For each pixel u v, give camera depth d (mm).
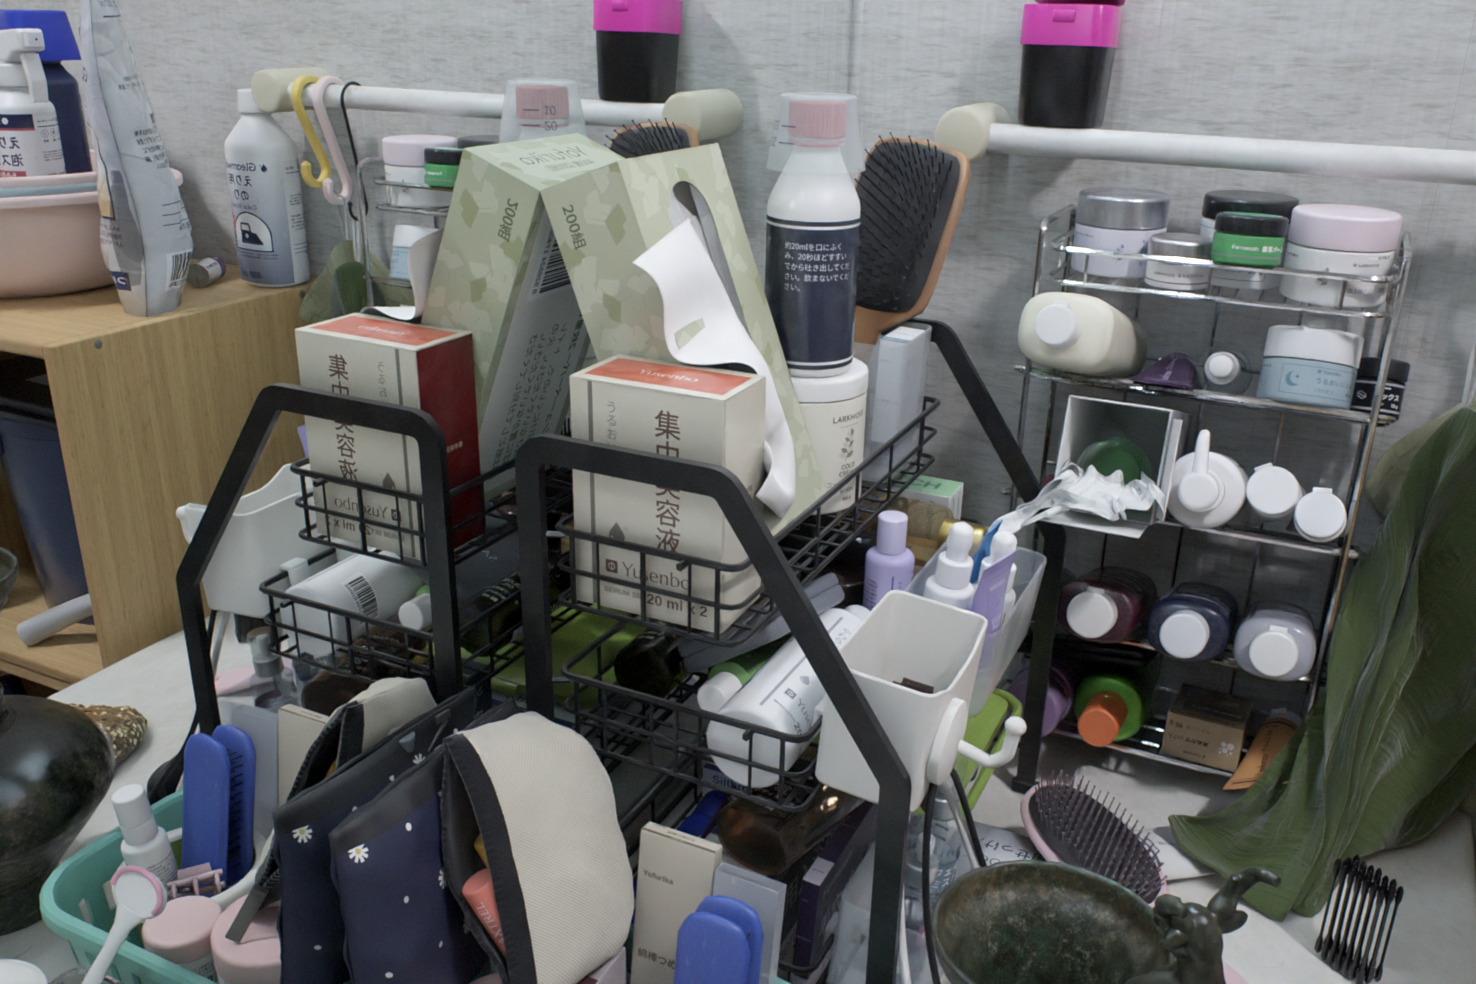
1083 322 855
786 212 751
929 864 652
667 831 680
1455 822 974
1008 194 1022
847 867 752
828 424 792
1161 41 936
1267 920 864
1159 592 1074
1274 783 914
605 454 632
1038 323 845
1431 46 862
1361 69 885
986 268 1050
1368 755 880
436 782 646
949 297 1073
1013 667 1159
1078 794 889
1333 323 946
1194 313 988
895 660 728
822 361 779
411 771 643
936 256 887
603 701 700
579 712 711
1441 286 906
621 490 654
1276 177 931
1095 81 912
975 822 902
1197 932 418
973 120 942
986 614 707
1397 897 784
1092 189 937
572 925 647
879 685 622
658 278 651
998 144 949
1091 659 1031
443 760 658
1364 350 942
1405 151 836
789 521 745
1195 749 984
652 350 680
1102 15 894
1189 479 819
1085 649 1032
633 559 666
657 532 653
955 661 710
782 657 721
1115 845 853
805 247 752
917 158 895
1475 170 818
